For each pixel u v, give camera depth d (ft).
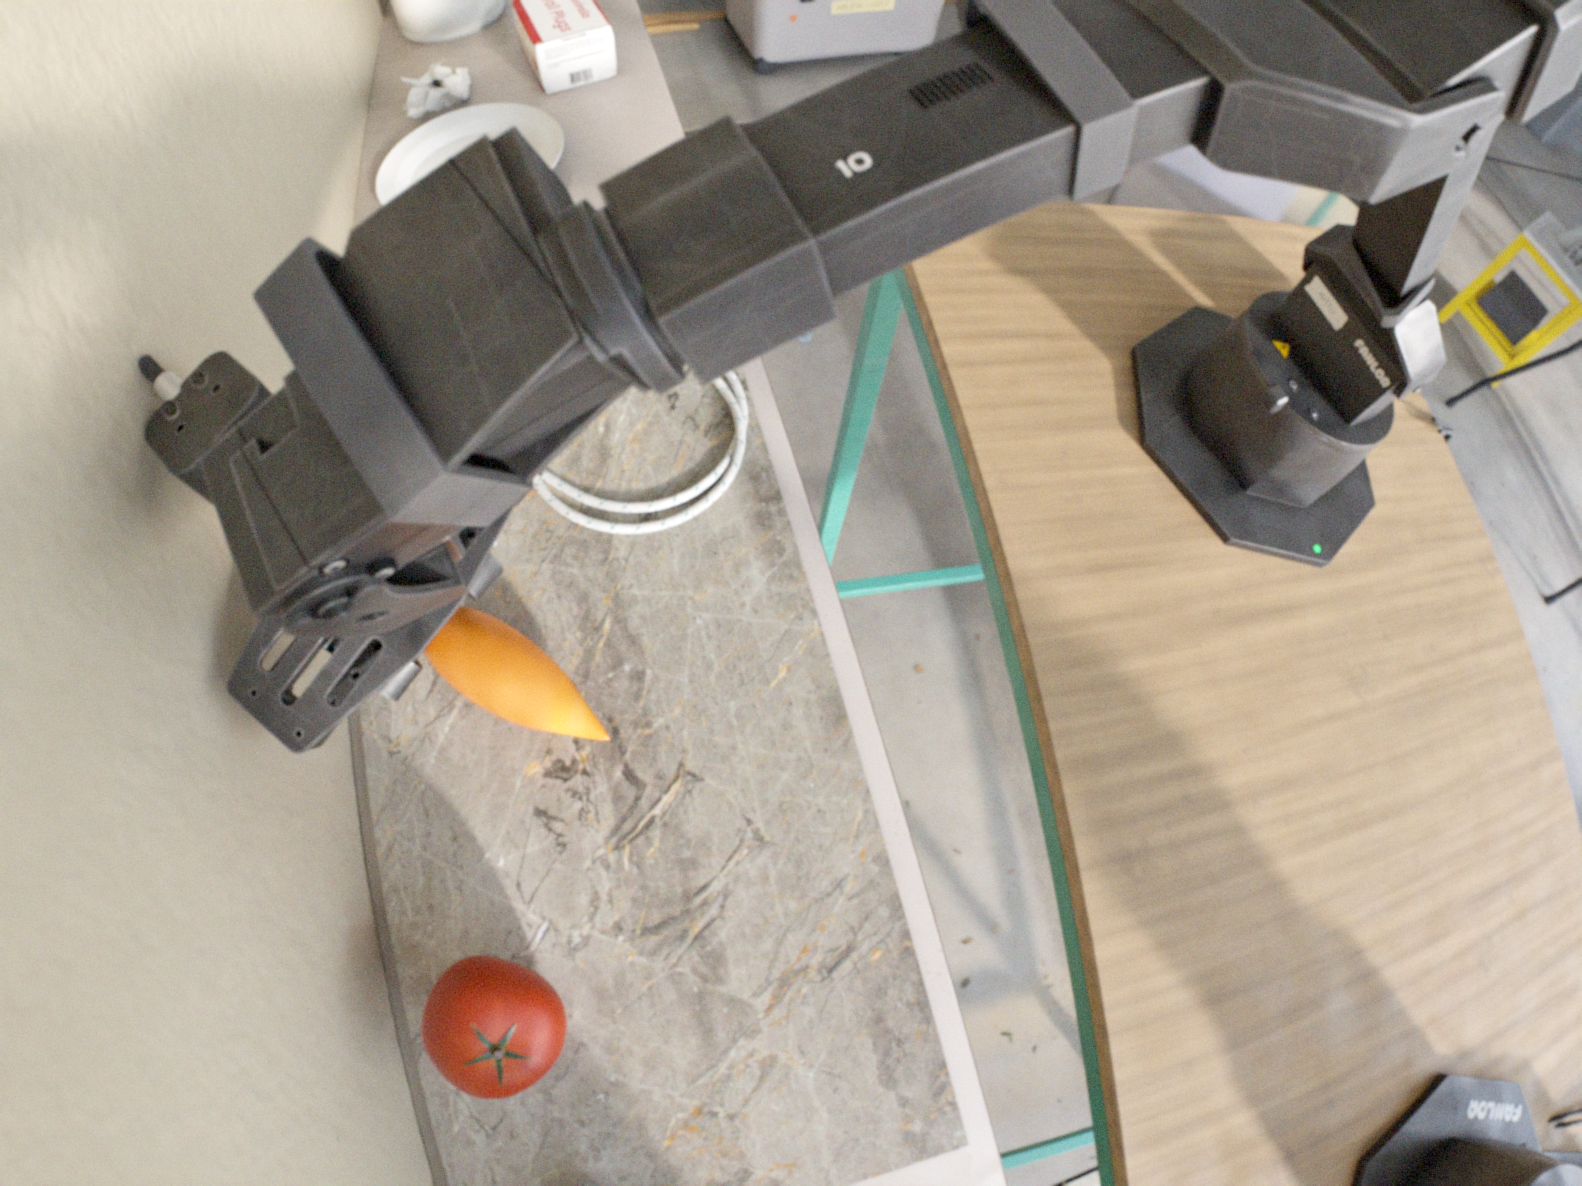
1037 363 1.517
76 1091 0.408
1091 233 1.682
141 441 0.726
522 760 1.166
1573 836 1.173
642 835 1.134
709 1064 1.017
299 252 0.418
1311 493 1.340
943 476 4.959
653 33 6.864
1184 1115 1.014
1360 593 1.363
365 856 1.115
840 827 1.148
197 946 0.642
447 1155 0.941
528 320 0.437
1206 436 1.415
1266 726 1.256
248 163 1.050
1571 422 5.742
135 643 0.668
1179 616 1.327
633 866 1.117
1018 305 1.574
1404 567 1.393
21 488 0.515
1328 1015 1.066
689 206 0.433
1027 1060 3.714
